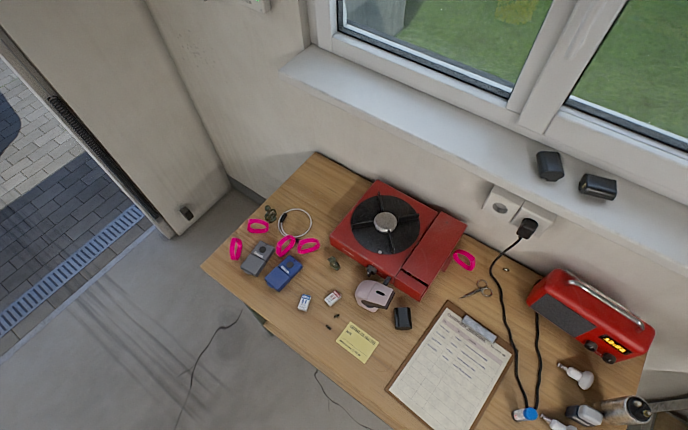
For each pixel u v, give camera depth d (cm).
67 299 199.4
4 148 260.3
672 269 68.4
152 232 221.1
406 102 90.7
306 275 112.1
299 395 172.3
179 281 203.9
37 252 215.4
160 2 131.5
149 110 161.8
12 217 228.8
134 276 206.0
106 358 182.8
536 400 92.4
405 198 117.5
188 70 156.7
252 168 193.5
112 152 157.3
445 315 104.3
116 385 176.1
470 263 108.2
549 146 82.0
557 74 67.8
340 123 118.4
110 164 158.5
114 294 200.6
